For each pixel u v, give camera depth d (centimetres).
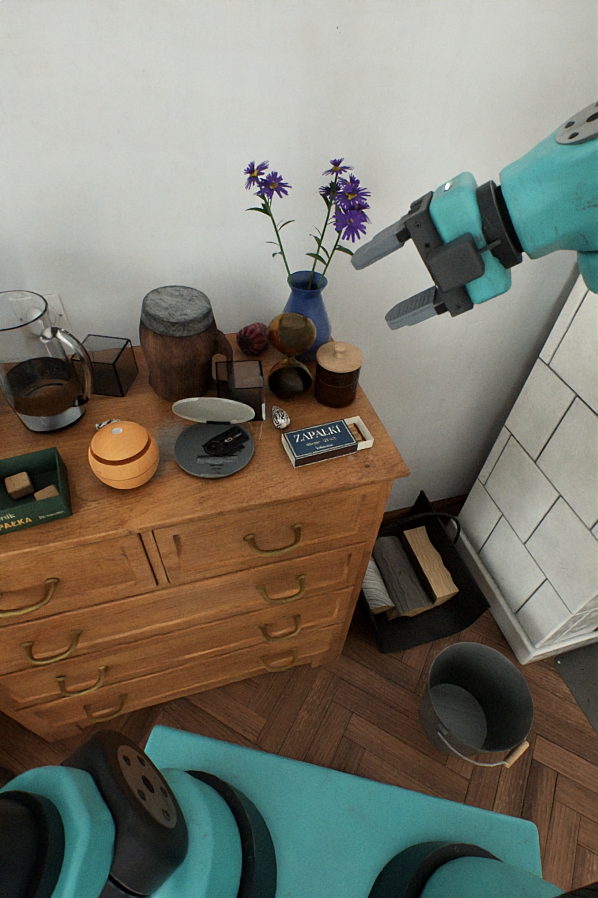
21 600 79.1
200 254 92.3
